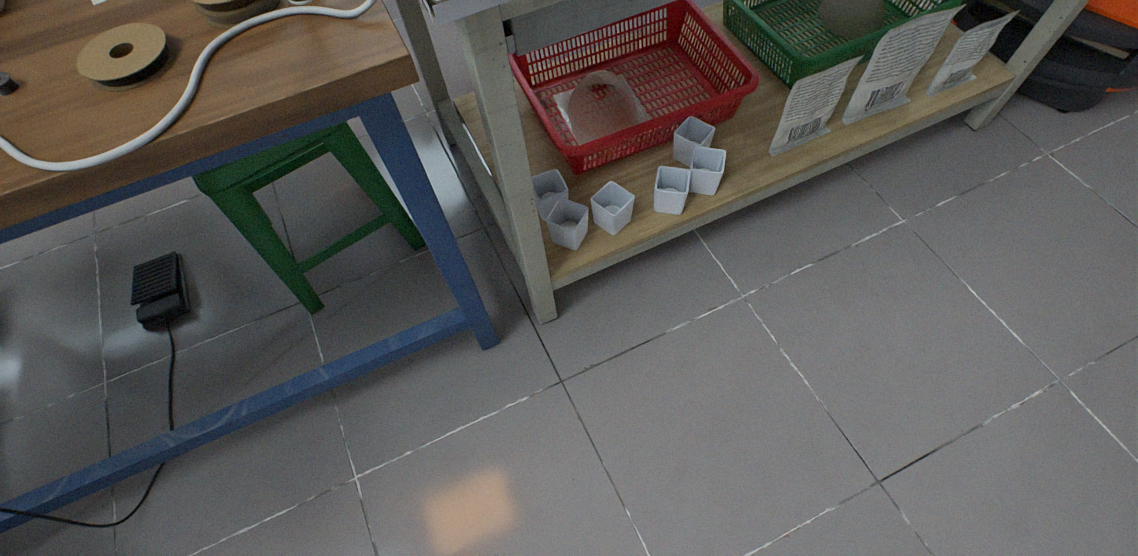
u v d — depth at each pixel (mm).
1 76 536
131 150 492
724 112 1212
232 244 1370
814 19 1394
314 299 1236
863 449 1063
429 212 771
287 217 1402
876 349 1158
